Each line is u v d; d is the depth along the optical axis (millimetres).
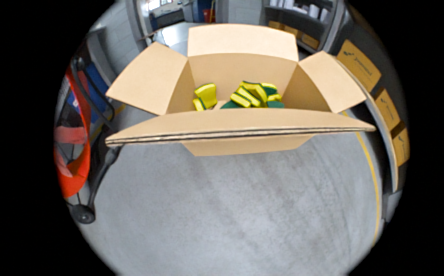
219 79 338
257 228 252
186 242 219
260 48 249
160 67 172
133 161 321
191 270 160
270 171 330
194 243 221
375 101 278
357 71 334
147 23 593
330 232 203
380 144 386
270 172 328
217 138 56
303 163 340
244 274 162
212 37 229
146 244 182
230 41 238
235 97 331
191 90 308
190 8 1537
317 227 229
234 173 326
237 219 266
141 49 639
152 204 264
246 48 248
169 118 105
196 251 207
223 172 327
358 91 123
